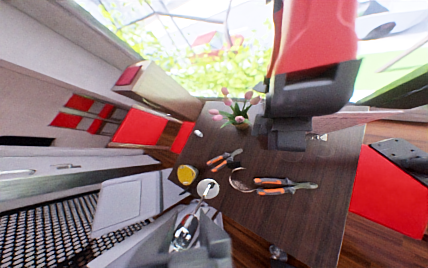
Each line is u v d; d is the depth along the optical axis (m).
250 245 0.848
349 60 0.081
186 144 0.560
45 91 1.614
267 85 0.411
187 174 0.427
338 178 0.293
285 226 0.303
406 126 0.732
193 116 1.413
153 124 0.790
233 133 0.471
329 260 0.253
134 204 0.573
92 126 1.956
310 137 0.351
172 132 1.693
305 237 0.281
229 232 0.934
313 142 0.344
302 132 0.141
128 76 0.845
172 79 0.971
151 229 0.622
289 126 0.148
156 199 0.625
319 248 0.265
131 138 0.696
